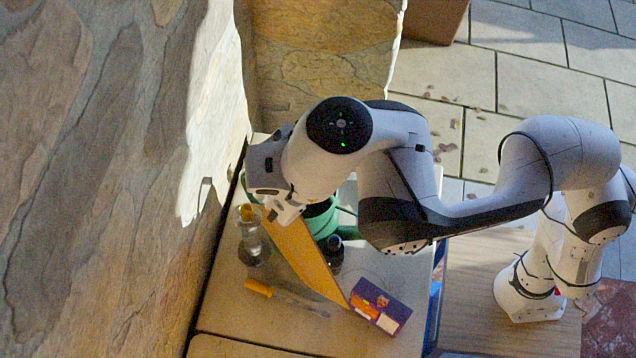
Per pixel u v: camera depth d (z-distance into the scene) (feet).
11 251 1.488
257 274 4.035
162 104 2.590
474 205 2.101
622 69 8.969
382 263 4.107
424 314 3.910
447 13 8.233
